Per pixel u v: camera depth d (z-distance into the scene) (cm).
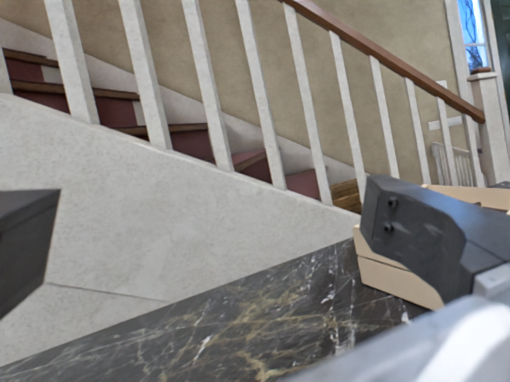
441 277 8.1
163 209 66.3
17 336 55.6
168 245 66.5
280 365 40.6
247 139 150.2
